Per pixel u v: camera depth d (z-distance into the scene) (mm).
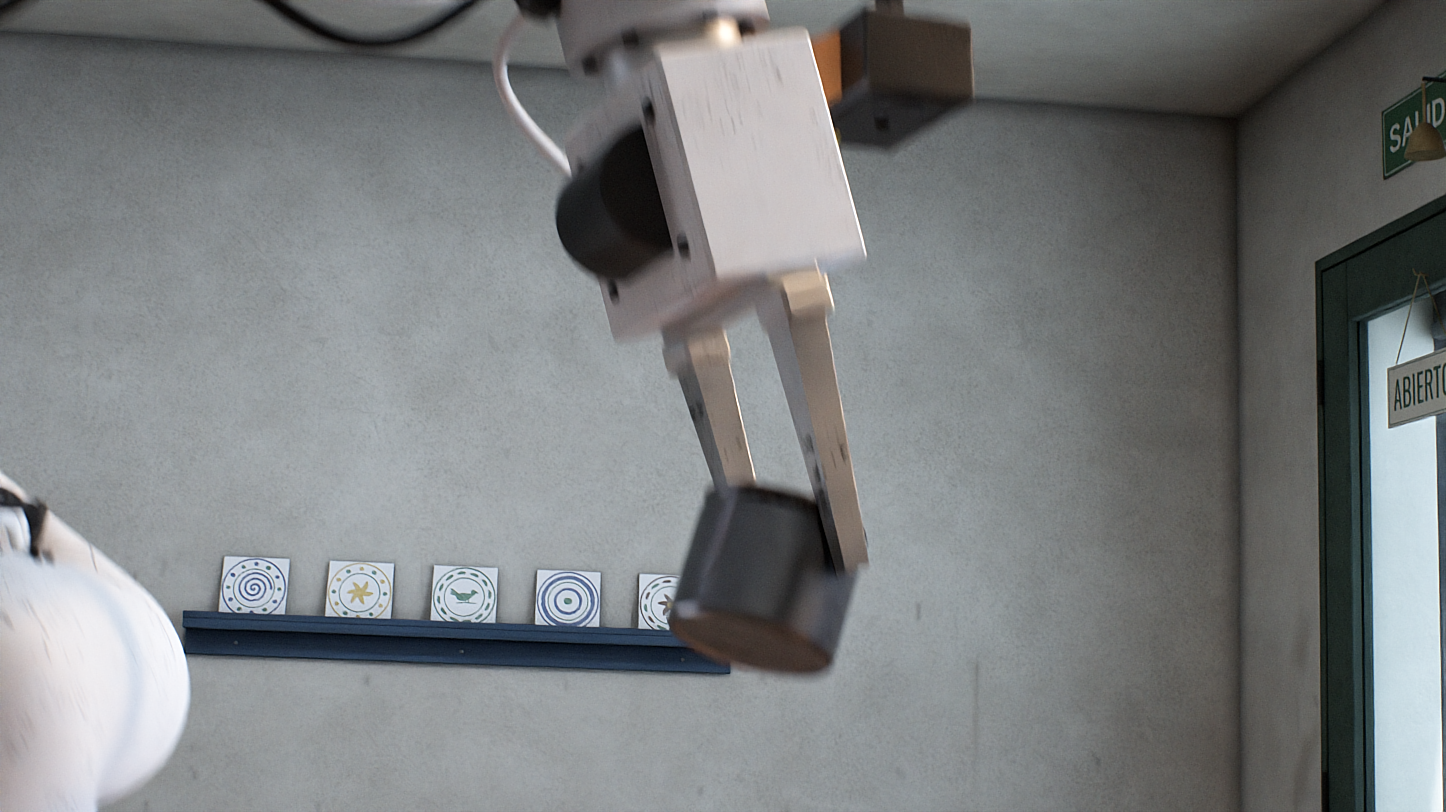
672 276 648
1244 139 4150
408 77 3992
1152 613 4016
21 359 3807
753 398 3980
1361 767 3467
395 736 3788
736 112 633
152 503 3797
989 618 3972
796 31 3758
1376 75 3515
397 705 3798
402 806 3770
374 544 3839
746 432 3967
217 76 3942
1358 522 3537
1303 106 3842
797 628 627
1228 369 4118
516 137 4001
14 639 599
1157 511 4051
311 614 3803
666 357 717
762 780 3864
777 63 643
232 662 3771
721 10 656
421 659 3803
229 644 3761
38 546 734
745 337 3997
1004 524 4006
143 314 3851
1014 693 3955
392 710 3795
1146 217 4147
